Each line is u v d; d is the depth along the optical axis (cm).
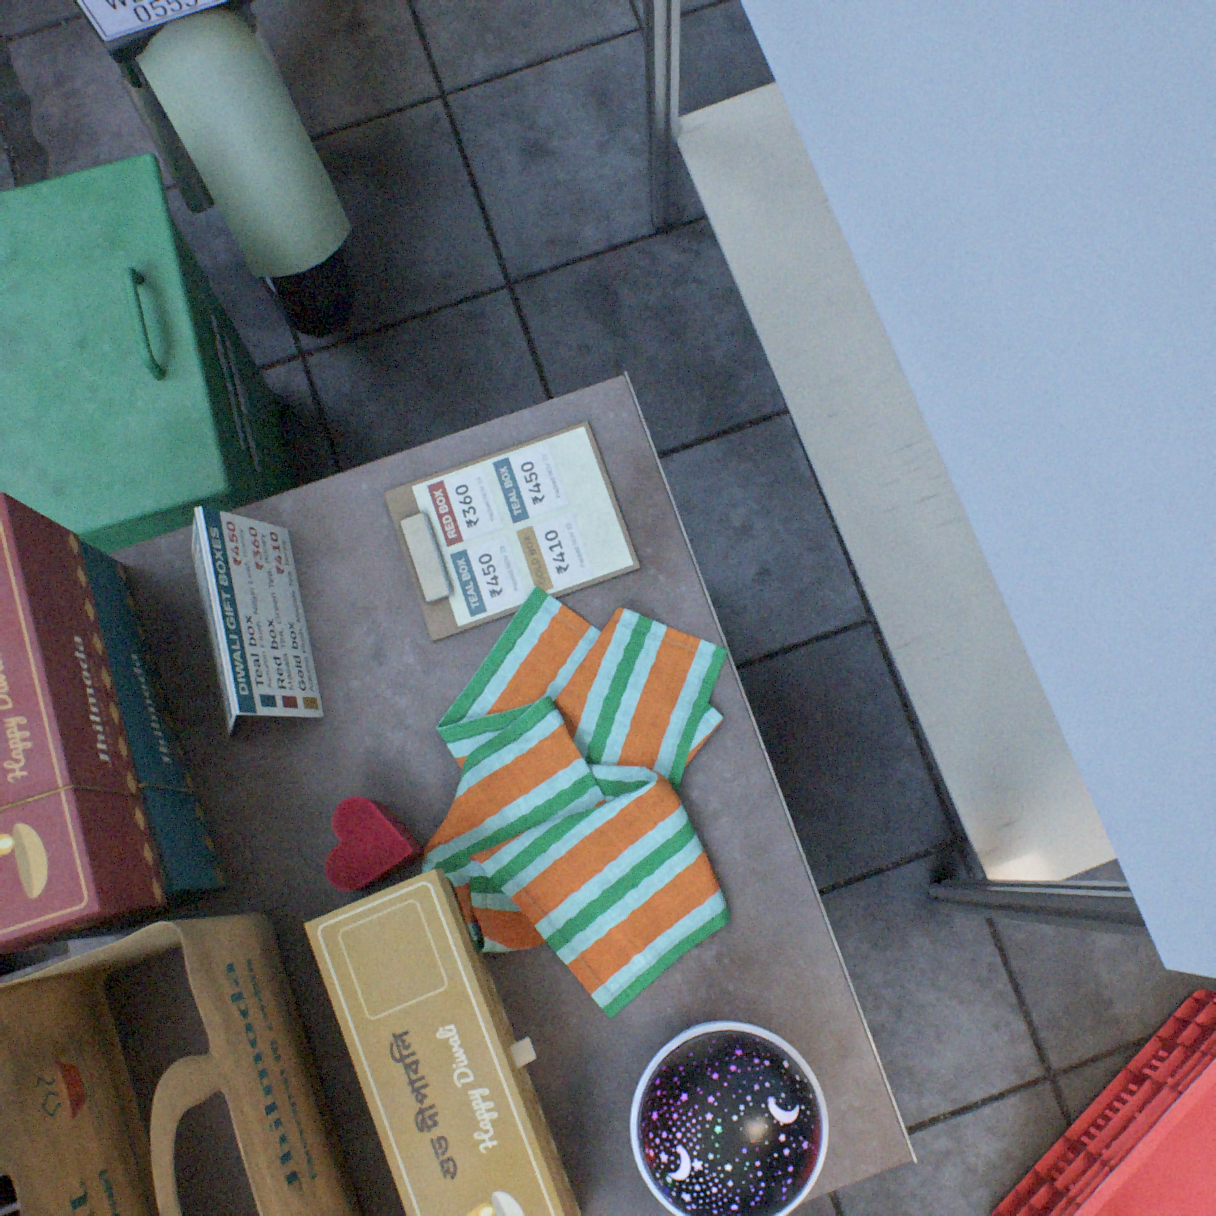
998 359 79.3
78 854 81.5
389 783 104.2
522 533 107.1
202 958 85.4
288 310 166.7
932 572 158.5
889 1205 167.4
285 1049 95.1
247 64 148.6
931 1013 171.5
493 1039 89.9
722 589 181.9
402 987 90.6
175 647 106.5
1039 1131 168.6
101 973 101.6
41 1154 84.8
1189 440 60.8
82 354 132.7
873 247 94.1
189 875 95.2
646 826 100.9
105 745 89.5
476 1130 88.8
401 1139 88.8
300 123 151.7
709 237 191.1
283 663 102.2
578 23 197.6
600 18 197.6
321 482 108.7
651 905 100.5
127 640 101.4
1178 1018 167.4
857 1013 100.4
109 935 101.5
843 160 93.6
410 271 191.3
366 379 188.6
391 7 198.8
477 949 98.6
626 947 100.9
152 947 96.1
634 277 190.2
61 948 208.4
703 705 104.1
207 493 129.9
